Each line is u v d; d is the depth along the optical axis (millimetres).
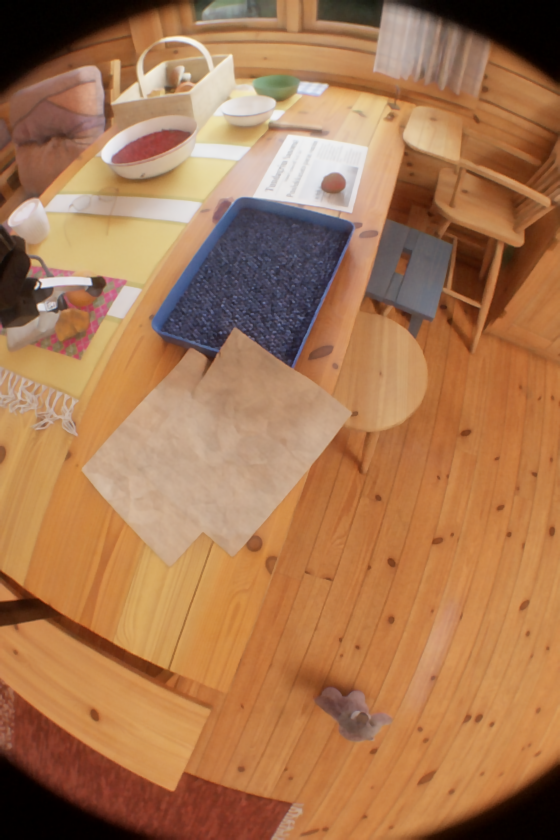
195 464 554
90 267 681
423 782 896
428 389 1371
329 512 1246
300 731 1006
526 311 1193
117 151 737
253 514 532
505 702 988
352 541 1214
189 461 555
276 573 1188
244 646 475
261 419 573
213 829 827
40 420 583
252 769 951
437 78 745
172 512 534
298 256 646
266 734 1004
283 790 915
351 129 828
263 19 753
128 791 879
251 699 1050
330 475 1283
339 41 765
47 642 725
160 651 471
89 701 679
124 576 505
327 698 903
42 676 692
